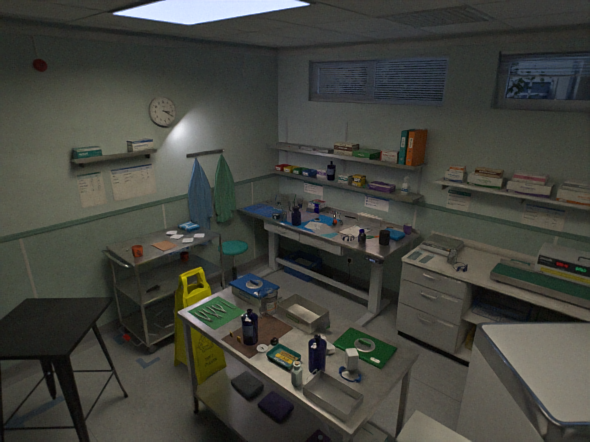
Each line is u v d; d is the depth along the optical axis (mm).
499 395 1936
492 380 2002
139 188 3552
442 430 1996
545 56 2851
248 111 4356
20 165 2806
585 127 2749
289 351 2106
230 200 4346
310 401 1790
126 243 3402
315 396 1770
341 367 1979
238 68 4112
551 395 1682
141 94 3371
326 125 4283
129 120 3342
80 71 2965
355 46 3763
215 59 3868
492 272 2895
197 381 3064
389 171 3898
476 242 3469
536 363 1876
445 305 3155
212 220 4315
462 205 3480
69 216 3144
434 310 3236
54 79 2846
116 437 2573
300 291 4415
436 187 3608
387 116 3760
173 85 3583
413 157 3412
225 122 4143
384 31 3058
